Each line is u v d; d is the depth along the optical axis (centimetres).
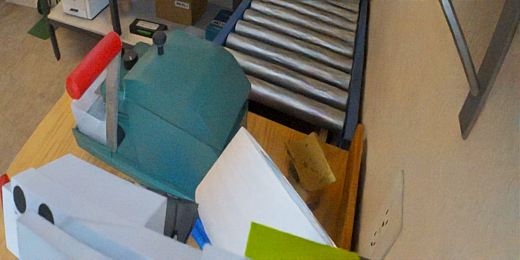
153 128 46.7
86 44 235.1
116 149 49.9
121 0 197.7
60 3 205.7
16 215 7.7
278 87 78.8
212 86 44.4
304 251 6.6
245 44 89.7
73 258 5.4
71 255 5.5
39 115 182.5
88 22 189.3
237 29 95.6
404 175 32.7
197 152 45.8
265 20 99.2
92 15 188.5
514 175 12.3
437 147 24.6
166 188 53.2
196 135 43.8
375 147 53.0
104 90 46.5
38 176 7.2
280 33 94.3
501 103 14.9
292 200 13.0
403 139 36.3
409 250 25.5
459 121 20.2
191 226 14.6
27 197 6.5
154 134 47.5
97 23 188.9
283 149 66.0
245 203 13.5
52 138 60.2
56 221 6.5
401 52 47.0
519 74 13.1
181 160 48.5
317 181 50.2
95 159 58.7
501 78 15.2
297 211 12.9
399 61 47.3
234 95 47.6
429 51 32.0
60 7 201.8
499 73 15.6
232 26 94.9
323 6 111.1
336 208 58.6
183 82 43.1
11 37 238.0
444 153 22.8
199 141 44.2
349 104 78.9
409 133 34.2
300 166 50.9
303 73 87.4
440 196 21.7
